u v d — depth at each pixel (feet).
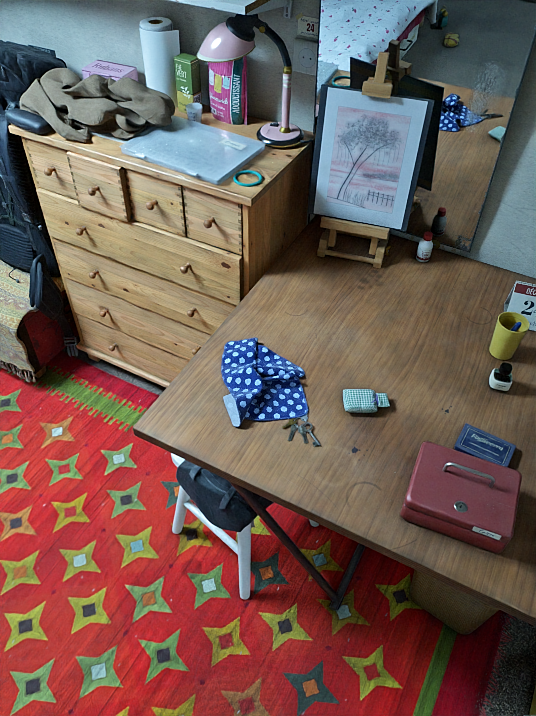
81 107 5.410
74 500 6.594
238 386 4.531
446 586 5.225
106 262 6.407
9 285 7.213
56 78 5.792
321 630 5.685
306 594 5.923
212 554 6.194
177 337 6.701
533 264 5.557
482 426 4.378
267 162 5.285
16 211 6.921
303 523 6.459
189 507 5.857
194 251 5.593
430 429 4.351
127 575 6.020
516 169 5.072
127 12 5.873
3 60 5.793
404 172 5.163
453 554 3.688
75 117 5.399
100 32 6.175
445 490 3.731
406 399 4.543
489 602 3.548
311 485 4.010
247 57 5.582
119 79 5.459
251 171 5.133
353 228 5.501
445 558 3.669
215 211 5.205
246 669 5.434
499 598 3.502
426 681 5.390
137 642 5.579
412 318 5.173
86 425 7.306
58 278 7.330
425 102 4.795
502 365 4.502
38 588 5.909
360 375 4.704
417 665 5.484
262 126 5.606
